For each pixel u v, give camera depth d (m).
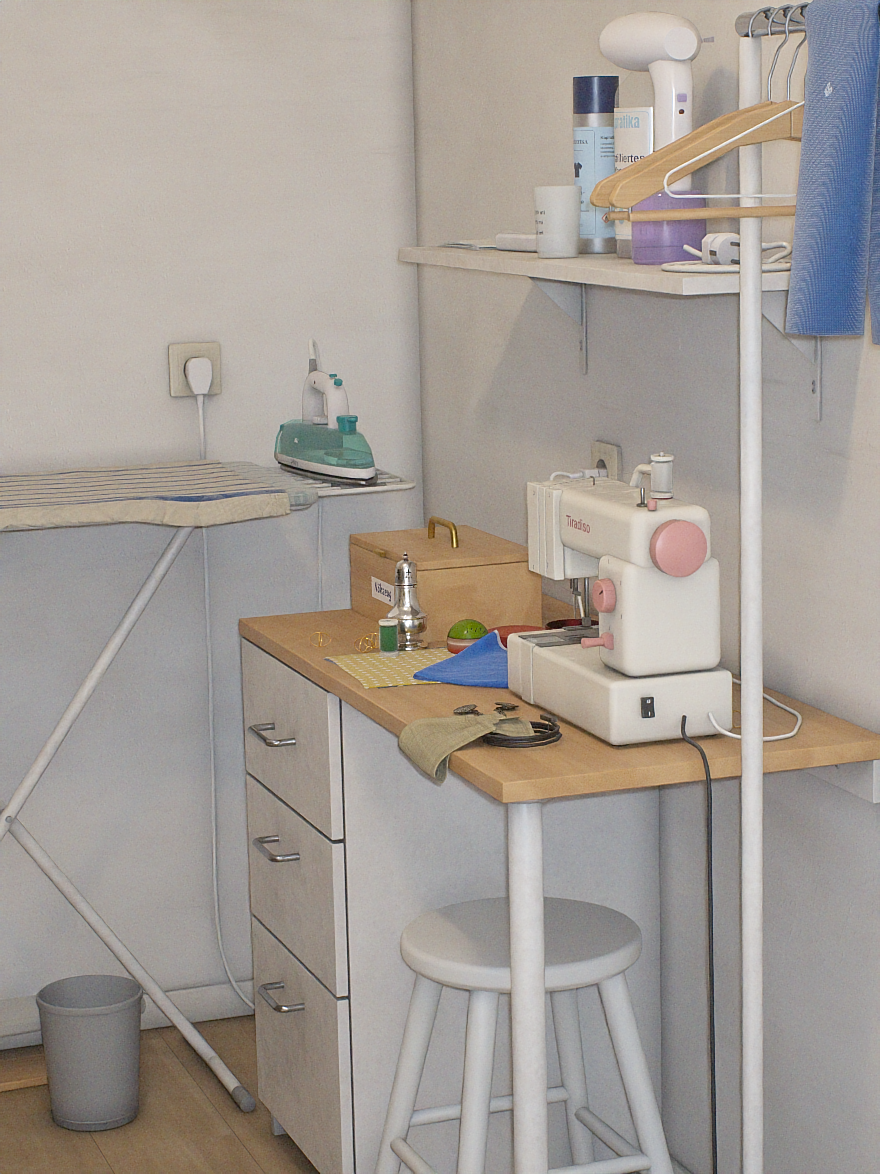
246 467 3.894
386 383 4.097
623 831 3.353
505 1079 3.350
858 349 2.771
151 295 3.945
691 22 2.895
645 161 2.454
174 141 3.920
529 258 3.122
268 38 3.945
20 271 3.871
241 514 3.579
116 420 3.956
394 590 3.415
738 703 2.955
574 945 3.062
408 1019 3.188
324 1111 3.349
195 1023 4.142
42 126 3.848
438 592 3.341
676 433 3.223
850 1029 2.915
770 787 3.055
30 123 3.841
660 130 2.891
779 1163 3.115
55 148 3.860
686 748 2.748
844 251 2.309
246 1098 3.756
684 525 2.708
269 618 3.541
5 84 3.820
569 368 3.531
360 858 3.232
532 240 3.255
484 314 3.821
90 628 3.993
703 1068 3.301
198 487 3.679
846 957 2.910
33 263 3.875
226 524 4.043
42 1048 4.044
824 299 2.324
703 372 3.135
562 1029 3.264
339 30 3.981
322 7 3.966
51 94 3.845
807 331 2.338
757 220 2.538
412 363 4.107
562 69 3.470
